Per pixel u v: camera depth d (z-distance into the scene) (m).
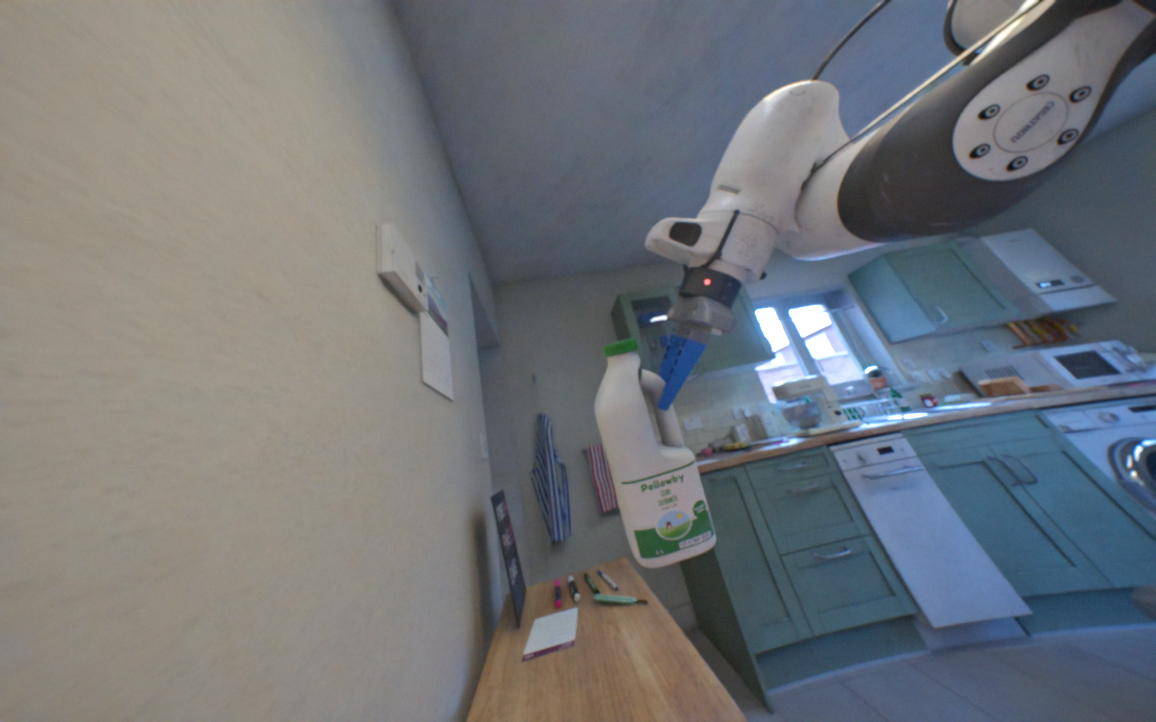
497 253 2.277
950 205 0.234
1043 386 2.216
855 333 2.977
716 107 1.621
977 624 1.661
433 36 1.164
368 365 0.443
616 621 0.675
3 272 0.179
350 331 0.414
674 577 2.025
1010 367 2.485
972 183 0.224
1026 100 0.217
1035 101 0.217
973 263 2.755
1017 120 0.217
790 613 1.513
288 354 0.309
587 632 0.662
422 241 0.815
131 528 0.198
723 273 0.326
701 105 1.592
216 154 0.289
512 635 0.726
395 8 1.092
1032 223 2.991
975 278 2.711
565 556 2.003
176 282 0.235
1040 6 0.237
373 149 0.616
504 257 2.335
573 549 2.020
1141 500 1.902
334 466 0.344
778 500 1.686
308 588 0.297
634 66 1.369
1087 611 1.735
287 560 0.279
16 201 0.188
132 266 0.217
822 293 2.985
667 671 0.515
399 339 0.561
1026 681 1.470
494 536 1.080
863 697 1.415
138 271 0.219
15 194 0.189
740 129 0.331
